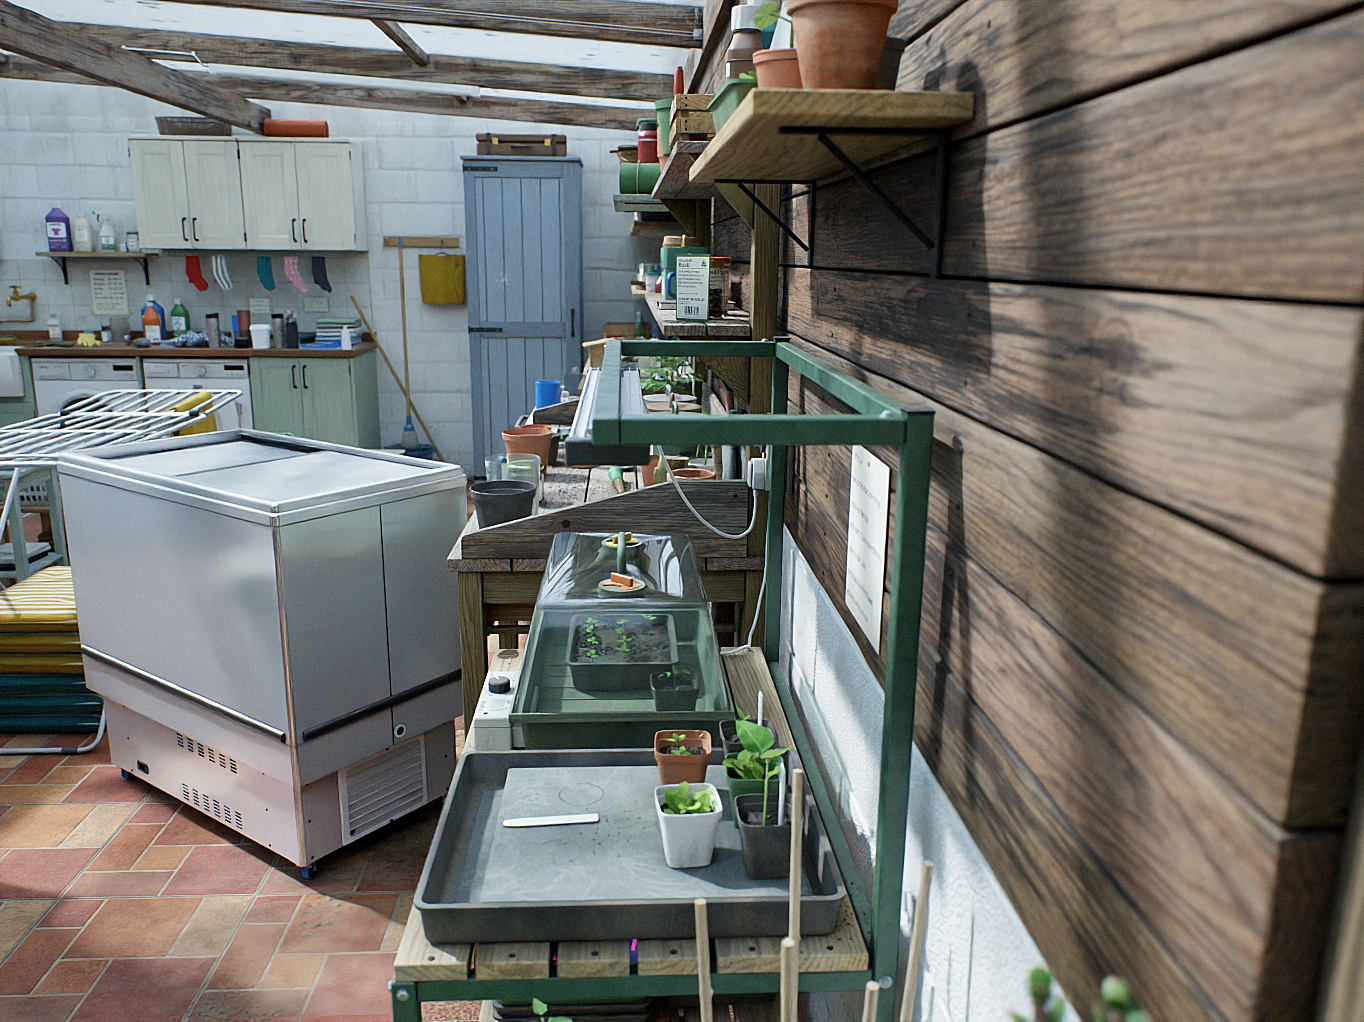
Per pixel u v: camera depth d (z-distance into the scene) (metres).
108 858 2.654
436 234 6.683
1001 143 0.844
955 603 0.969
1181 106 0.572
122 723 2.927
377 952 2.310
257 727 2.447
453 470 2.665
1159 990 0.599
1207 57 0.559
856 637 1.381
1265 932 0.504
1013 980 0.824
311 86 6.005
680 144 1.890
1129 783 0.636
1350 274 0.440
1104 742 0.669
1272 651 0.496
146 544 2.613
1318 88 0.460
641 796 1.317
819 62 0.925
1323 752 0.481
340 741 2.498
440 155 6.574
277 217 6.312
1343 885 0.489
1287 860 0.494
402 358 6.853
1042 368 0.764
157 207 6.265
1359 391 0.442
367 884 2.556
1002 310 0.845
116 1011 2.121
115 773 3.085
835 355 1.535
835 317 1.508
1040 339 0.768
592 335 6.878
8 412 6.227
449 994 1.072
